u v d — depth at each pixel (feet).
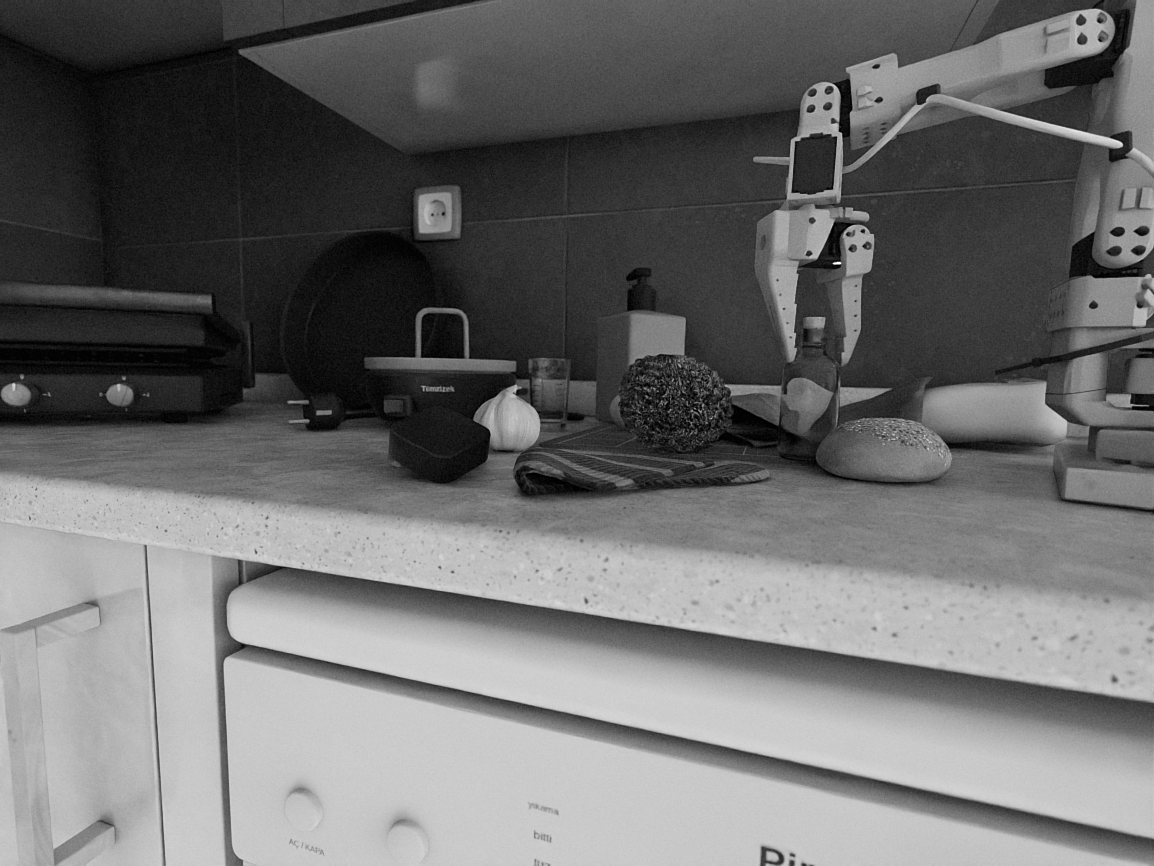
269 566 1.126
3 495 1.069
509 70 2.130
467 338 2.187
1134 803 0.591
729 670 0.737
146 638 1.080
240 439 1.625
